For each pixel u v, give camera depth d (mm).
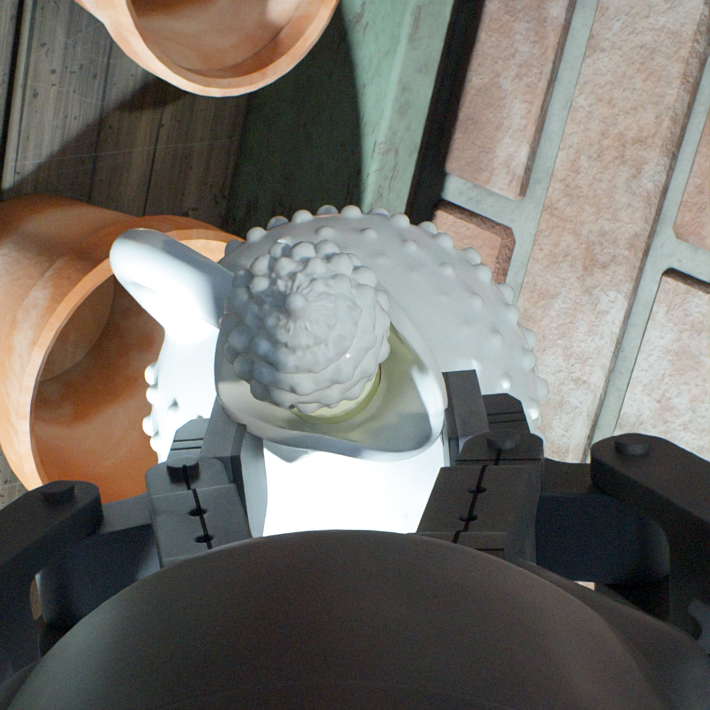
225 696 111
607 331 640
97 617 138
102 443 655
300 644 117
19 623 206
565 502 218
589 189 640
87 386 684
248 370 210
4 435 570
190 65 576
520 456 219
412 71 632
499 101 675
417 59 630
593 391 651
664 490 202
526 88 662
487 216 698
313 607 123
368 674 112
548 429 671
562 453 666
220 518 196
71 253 559
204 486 221
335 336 202
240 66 582
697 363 611
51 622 226
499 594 130
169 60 552
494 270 692
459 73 693
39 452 613
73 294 544
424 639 118
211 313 246
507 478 198
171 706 112
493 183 683
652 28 607
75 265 552
